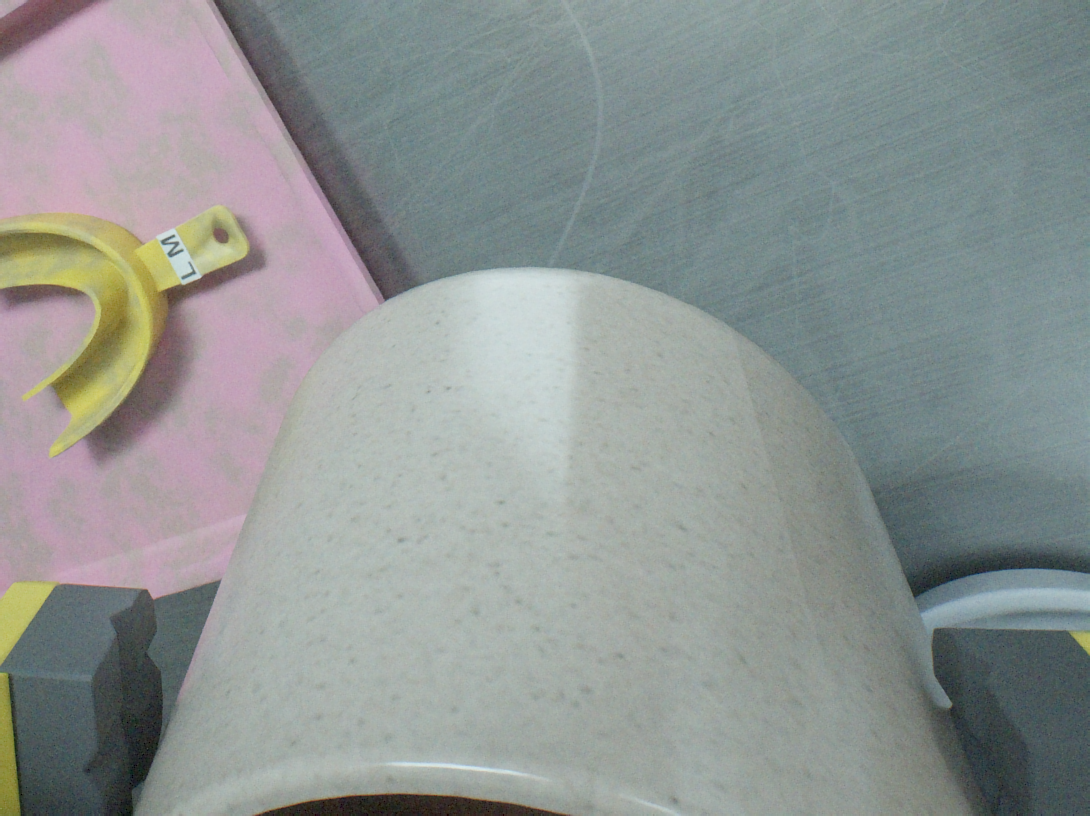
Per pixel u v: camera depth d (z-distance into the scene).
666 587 0.088
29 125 0.328
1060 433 0.234
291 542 0.107
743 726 0.077
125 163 0.316
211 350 0.316
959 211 0.234
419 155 0.282
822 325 0.250
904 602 0.105
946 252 0.237
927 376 0.243
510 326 0.126
